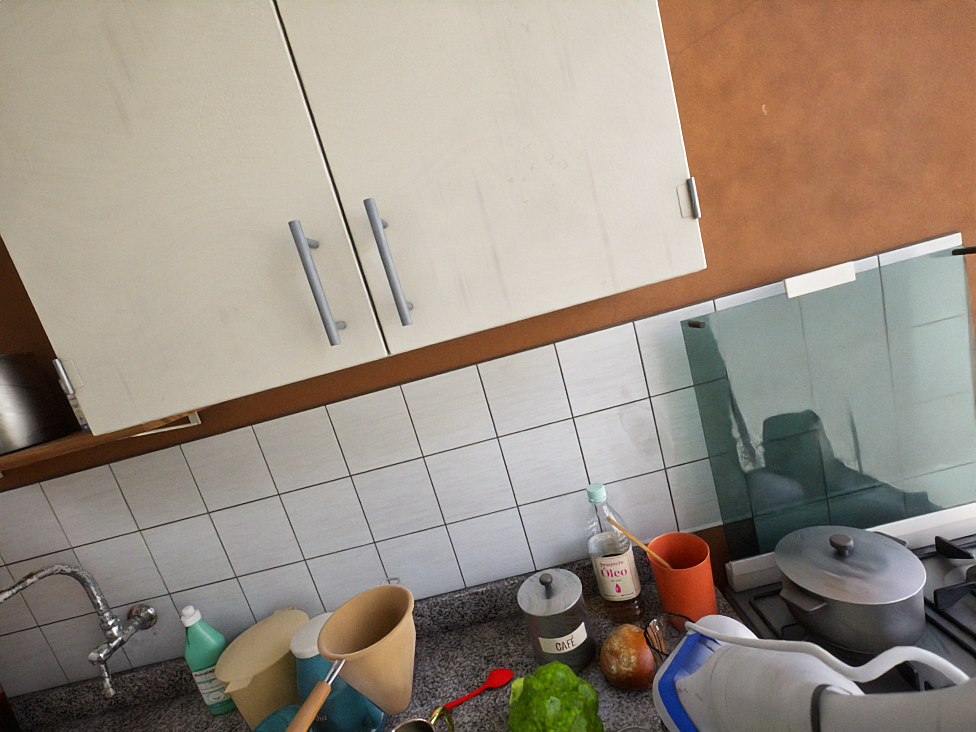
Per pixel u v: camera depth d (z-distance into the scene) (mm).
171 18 456
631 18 456
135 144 478
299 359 522
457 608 906
